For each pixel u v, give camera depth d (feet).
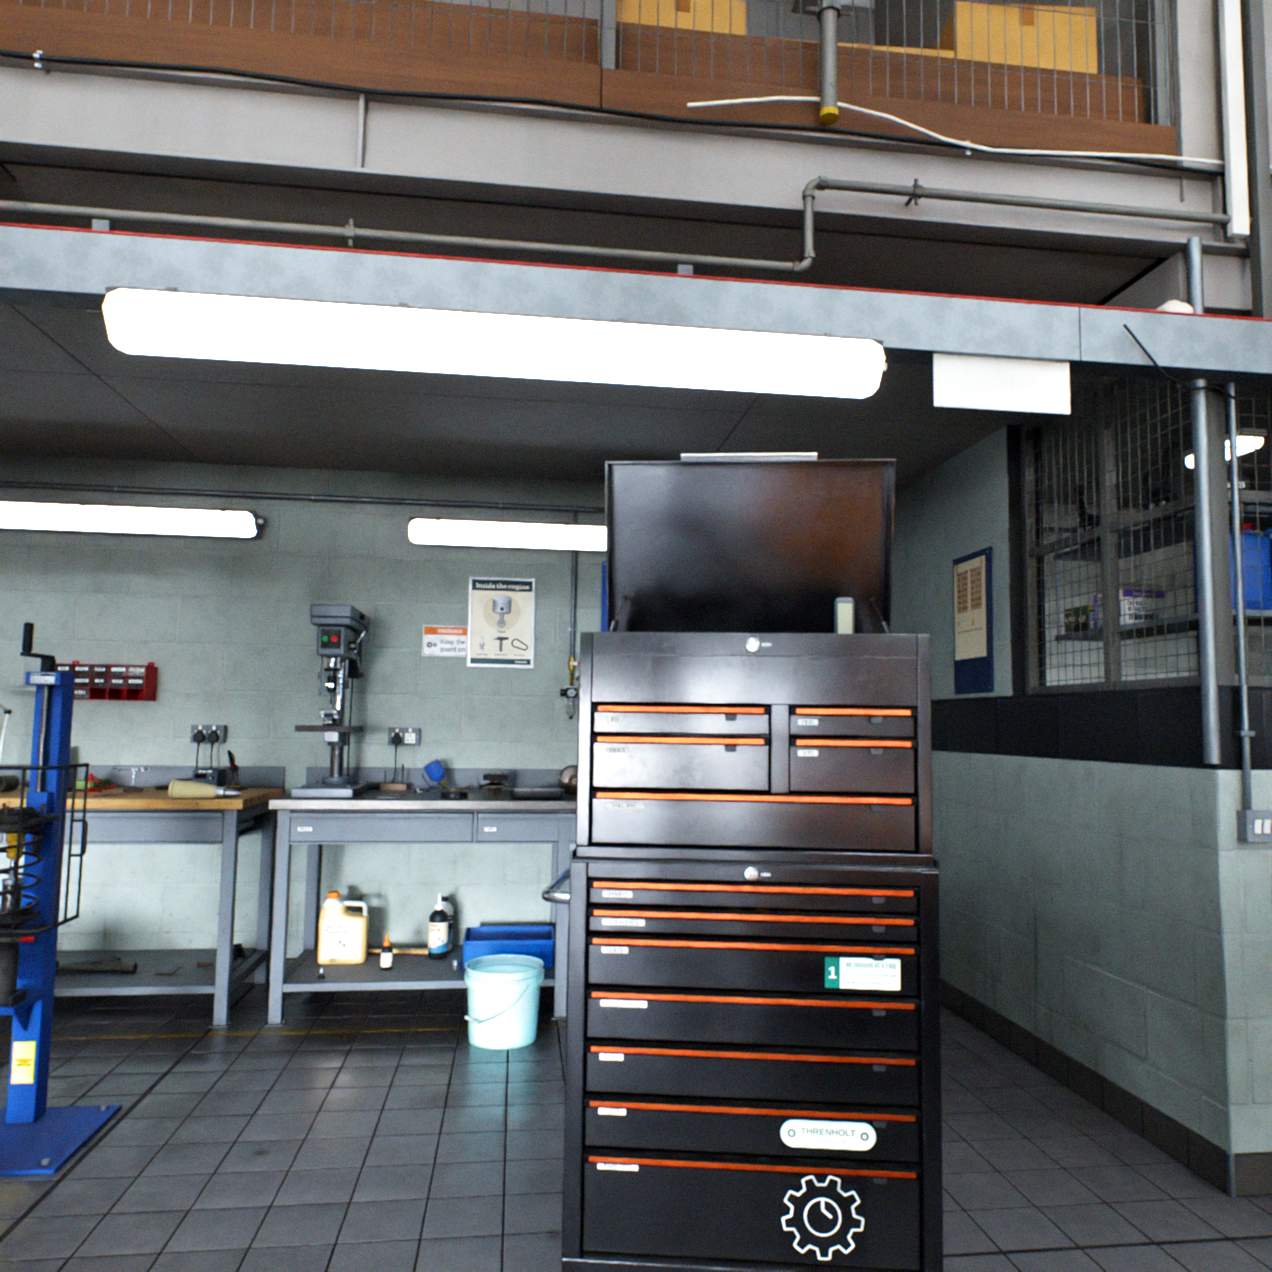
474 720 15.510
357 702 15.297
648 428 13.142
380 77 8.131
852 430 13.094
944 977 14.099
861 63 9.026
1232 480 8.801
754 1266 5.839
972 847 13.346
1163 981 9.369
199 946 14.686
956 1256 7.384
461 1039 12.239
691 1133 5.969
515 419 12.835
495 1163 8.819
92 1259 7.165
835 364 7.595
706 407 12.236
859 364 7.614
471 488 15.822
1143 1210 8.132
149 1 7.992
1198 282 8.870
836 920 5.939
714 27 9.349
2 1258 7.160
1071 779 11.010
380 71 8.135
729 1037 6.002
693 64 8.579
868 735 6.115
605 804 6.205
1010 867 12.307
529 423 12.998
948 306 8.270
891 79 9.053
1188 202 9.133
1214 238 9.120
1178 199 9.121
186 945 14.663
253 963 13.868
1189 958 9.019
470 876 15.297
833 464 7.600
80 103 7.861
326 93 8.082
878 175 8.737
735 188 8.545
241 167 7.960
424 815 13.083
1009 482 12.641
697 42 8.828
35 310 9.598
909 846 6.034
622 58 8.719
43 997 9.499
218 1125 9.551
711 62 8.605
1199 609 8.670
